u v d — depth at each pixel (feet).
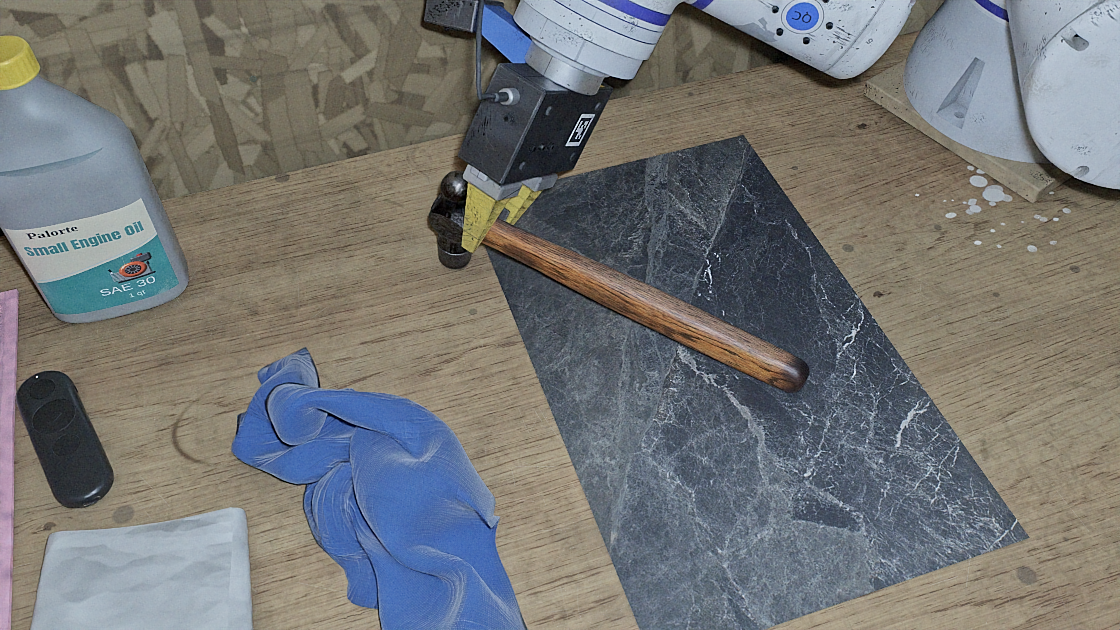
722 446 2.299
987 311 2.553
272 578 2.109
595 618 2.042
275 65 2.751
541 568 2.114
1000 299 2.578
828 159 2.937
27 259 2.376
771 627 2.024
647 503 2.206
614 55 2.194
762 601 2.056
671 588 2.077
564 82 2.263
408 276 2.661
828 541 2.141
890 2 2.121
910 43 3.301
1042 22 2.021
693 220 2.776
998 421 2.336
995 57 2.727
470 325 2.548
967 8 2.757
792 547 2.133
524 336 2.518
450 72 2.951
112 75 2.620
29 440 2.343
